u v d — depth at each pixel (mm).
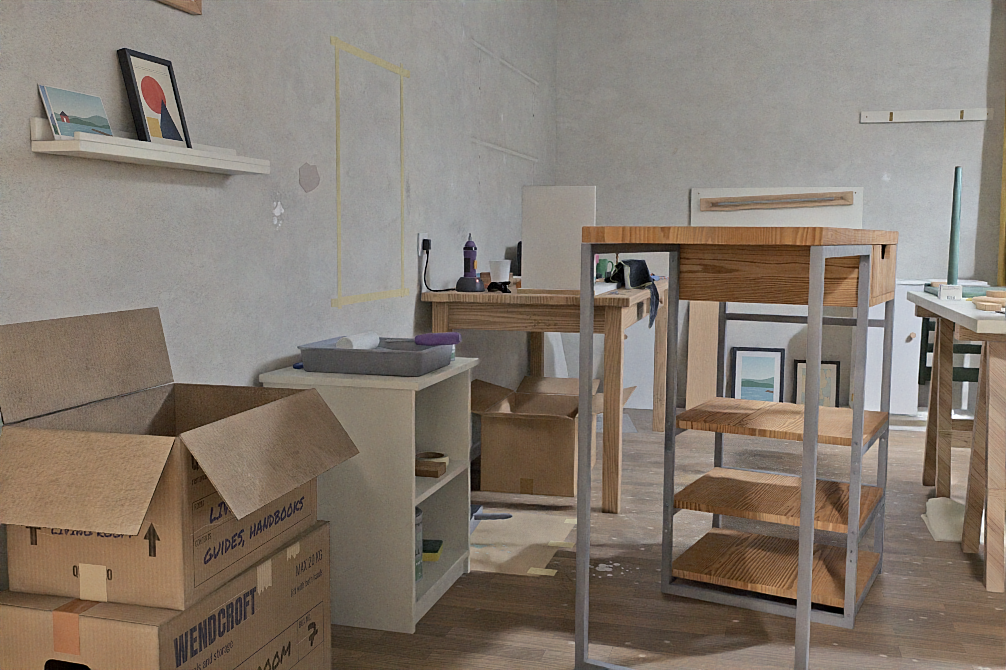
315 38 2653
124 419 1839
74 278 1770
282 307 2525
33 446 1503
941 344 3523
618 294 3393
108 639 1464
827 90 5148
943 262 5076
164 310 2035
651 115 5406
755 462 4162
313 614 1914
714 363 5373
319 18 2672
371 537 2351
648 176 5443
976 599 2598
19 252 1639
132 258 1928
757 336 5367
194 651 1526
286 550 1800
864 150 5127
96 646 1471
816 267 1824
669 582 2621
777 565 2664
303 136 2605
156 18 1976
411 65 3350
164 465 1439
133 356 1883
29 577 1553
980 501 2928
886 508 3467
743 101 5268
